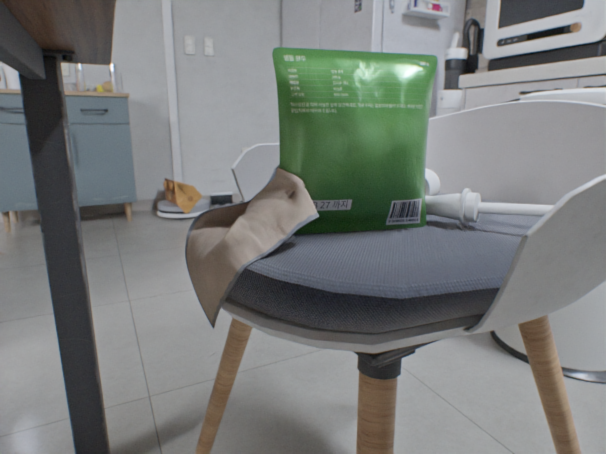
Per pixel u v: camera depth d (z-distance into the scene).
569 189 0.552
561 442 0.510
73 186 0.613
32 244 2.145
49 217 0.606
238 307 0.359
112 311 1.377
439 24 2.372
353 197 0.409
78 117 2.380
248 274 0.339
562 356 1.031
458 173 0.705
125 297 1.490
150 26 2.808
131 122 2.876
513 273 0.266
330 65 0.389
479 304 0.311
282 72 0.382
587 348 1.008
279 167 0.405
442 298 0.293
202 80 3.035
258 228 0.370
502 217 0.509
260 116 3.294
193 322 1.304
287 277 0.317
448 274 0.314
